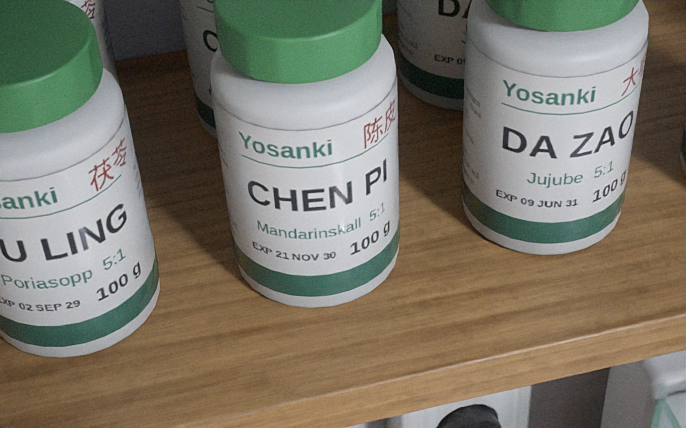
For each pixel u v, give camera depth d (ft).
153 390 1.281
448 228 1.458
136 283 1.306
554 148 1.297
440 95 1.620
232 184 1.288
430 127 1.612
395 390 1.292
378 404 1.300
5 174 1.137
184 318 1.360
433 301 1.365
